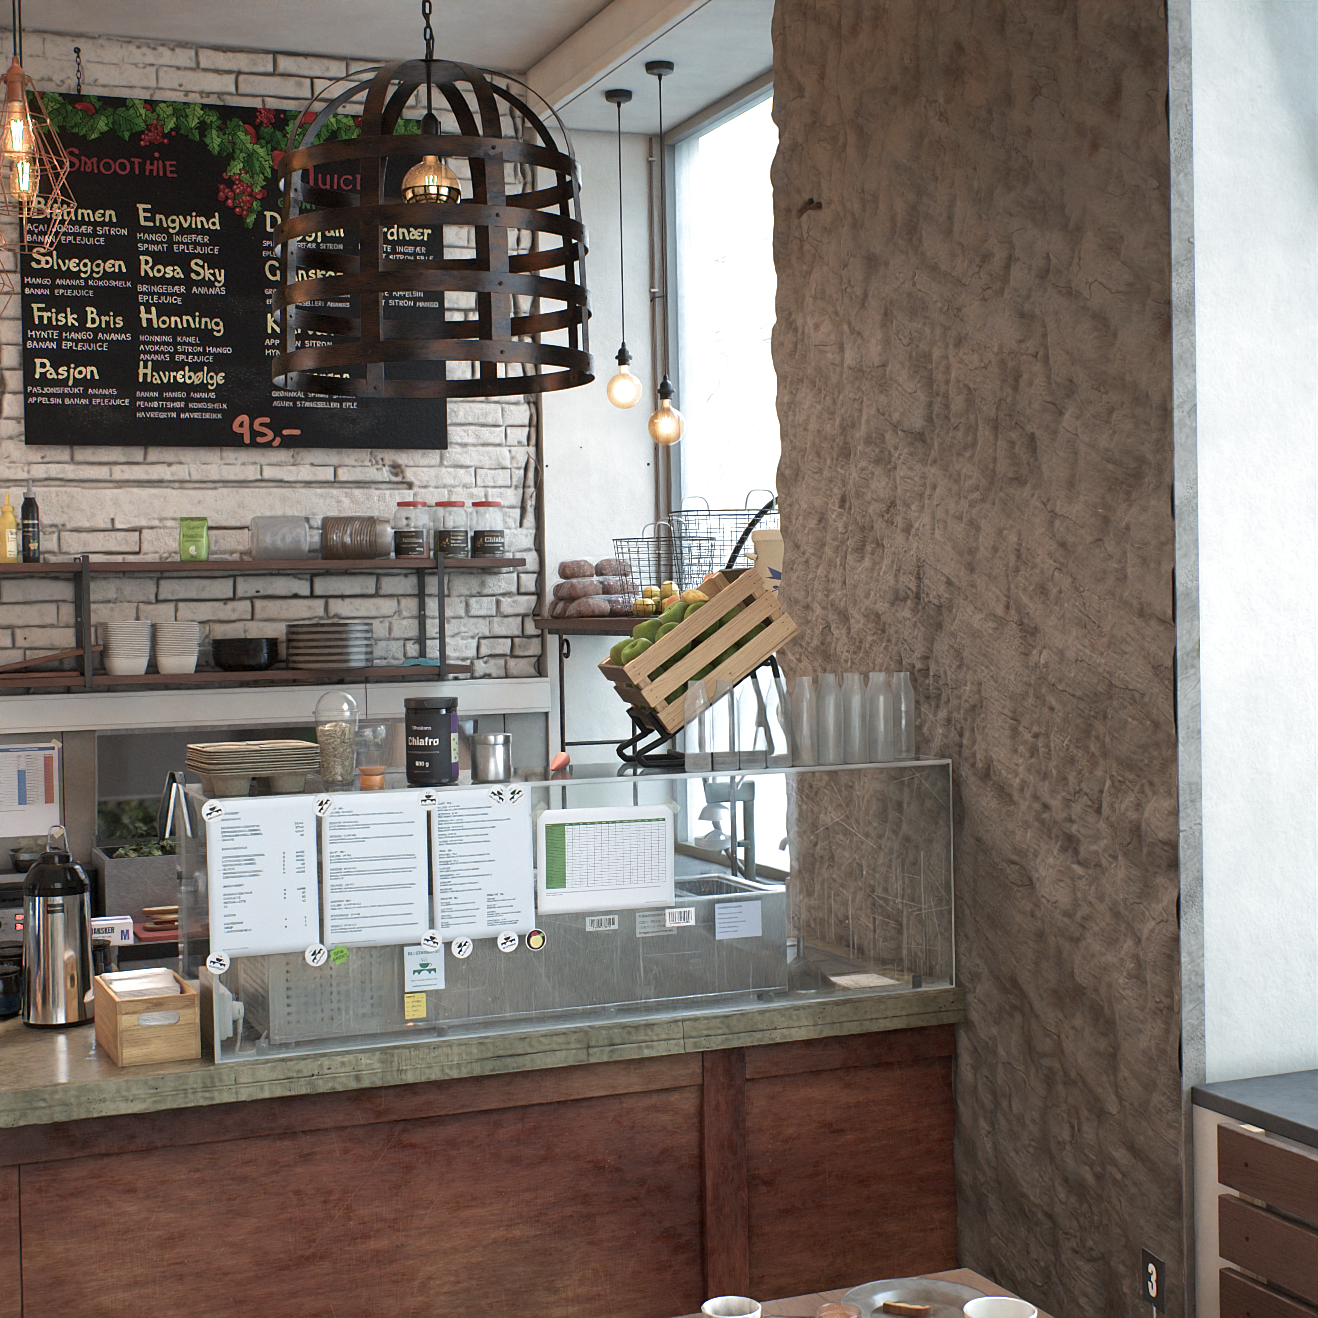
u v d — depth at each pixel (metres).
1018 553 4.082
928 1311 3.028
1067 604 3.916
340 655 6.478
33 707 6.353
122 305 6.454
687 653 4.273
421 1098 3.918
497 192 3.856
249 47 6.642
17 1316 3.654
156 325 6.495
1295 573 3.708
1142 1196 3.743
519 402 7.024
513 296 7.019
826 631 4.921
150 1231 3.742
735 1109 4.169
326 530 6.559
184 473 6.583
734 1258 4.172
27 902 4.111
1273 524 3.688
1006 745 4.137
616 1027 4.023
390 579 6.847
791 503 5.112
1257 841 3.683
